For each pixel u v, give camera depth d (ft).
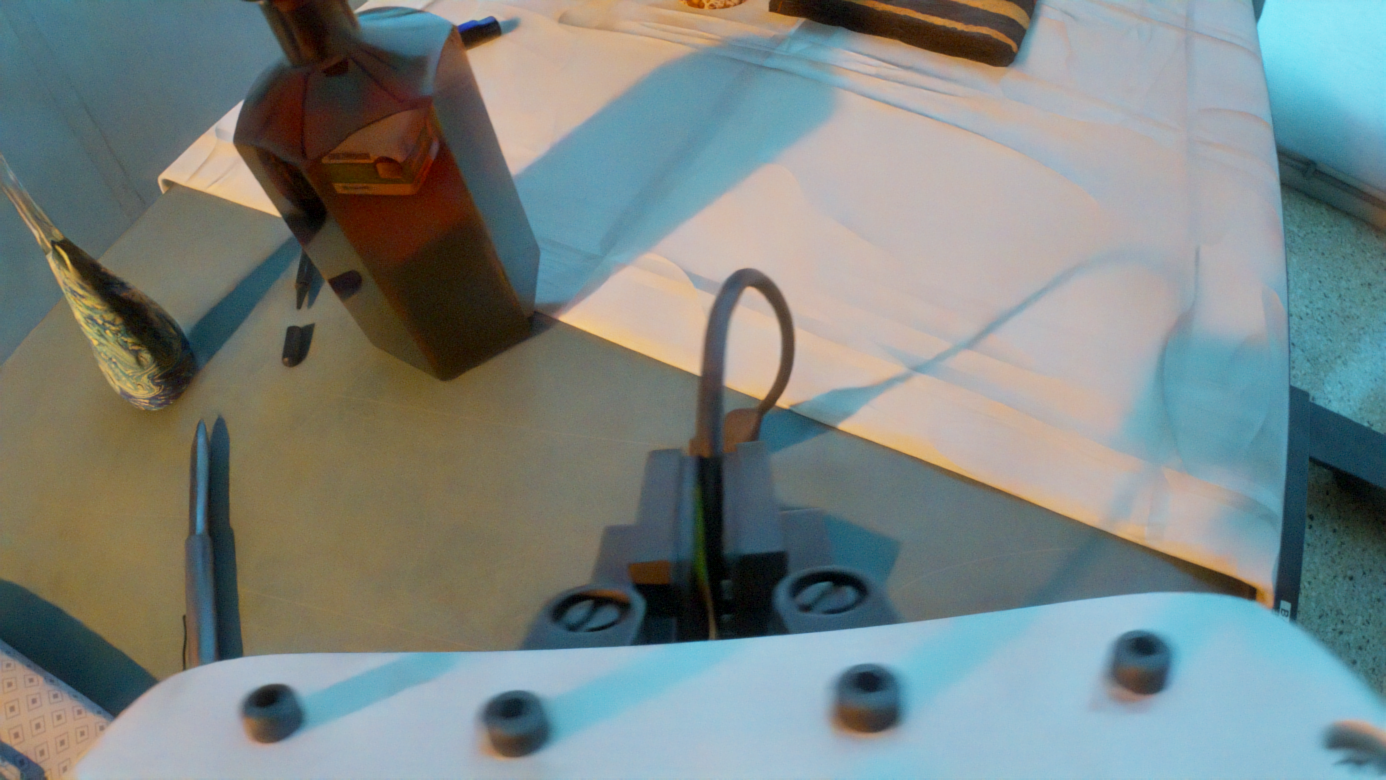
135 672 0.840
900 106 1.378
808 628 0.265
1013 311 1.093
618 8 1.632
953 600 0.867
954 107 1.374
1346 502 3.087
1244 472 0.909
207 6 3.652
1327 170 4.140
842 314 1.104
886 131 1.335
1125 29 1.560
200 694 0.171
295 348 1.113
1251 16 1.651
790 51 1.495
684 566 0.315
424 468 1.005
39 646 0.855
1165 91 1.415
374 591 0.909
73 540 0.954
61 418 1.086
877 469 0.971
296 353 1.112
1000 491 0.942
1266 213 1.195
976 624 0.177
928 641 0.173
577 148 1.345
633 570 0.308
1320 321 3.730
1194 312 1.074
